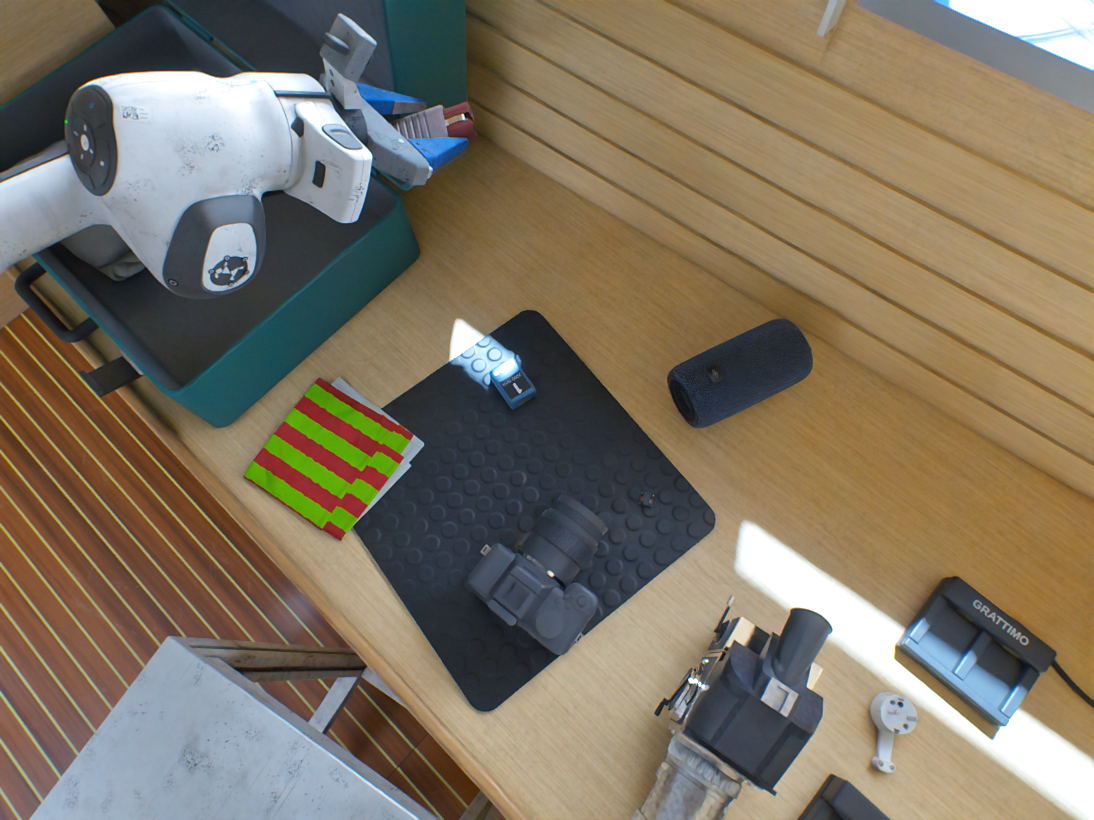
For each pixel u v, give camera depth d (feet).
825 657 2.428
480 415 2.786
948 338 2.395
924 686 2.384
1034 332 2.145
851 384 2.787
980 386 2.482
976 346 2.366
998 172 1.815
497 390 2.822
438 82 2.428
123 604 5.248
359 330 2.960
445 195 3.194
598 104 2.602
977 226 1.999
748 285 2.887
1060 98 1.587
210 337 2.945
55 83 3.065
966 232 2.018
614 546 2.579
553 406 2.787
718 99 2.216
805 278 2.624
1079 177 1.713
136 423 5.773
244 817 2.280
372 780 2.341
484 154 3.270
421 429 2.774
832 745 2.330
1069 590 2.478
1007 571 2.508
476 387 2.830
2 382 5.956
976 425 2.664
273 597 5.222
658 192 2.784
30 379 5.956
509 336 2.908
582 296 2.978
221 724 2.382
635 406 2.789
